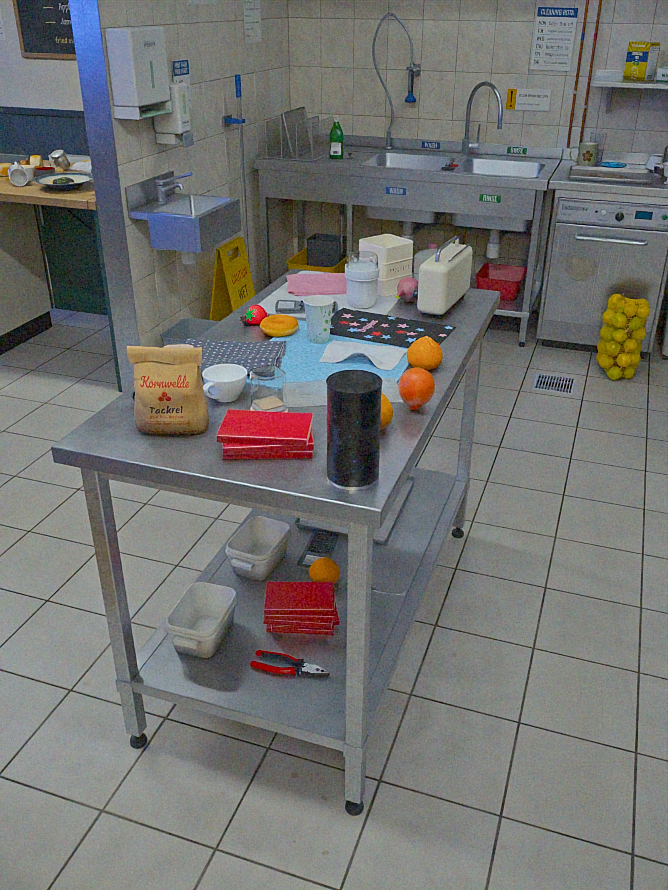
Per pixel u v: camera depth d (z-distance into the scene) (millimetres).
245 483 1524
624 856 1840
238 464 1584
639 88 4283
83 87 3253
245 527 2387
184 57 3722
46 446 3476
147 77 3266
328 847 1855
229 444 1587
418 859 1830
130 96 3224
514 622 2524
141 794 1973
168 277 3908
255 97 4471
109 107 3257
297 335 2171
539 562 2791
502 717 2193
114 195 3433
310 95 4857
